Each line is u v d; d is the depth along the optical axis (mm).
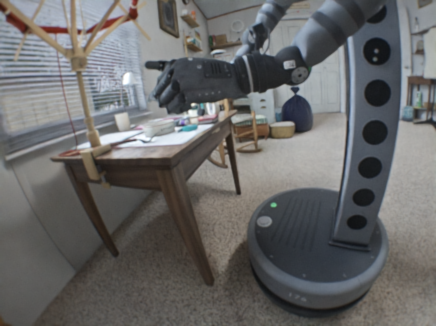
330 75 3130
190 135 440
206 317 379
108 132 822
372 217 306
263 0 2678
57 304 323
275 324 339
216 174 1343
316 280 293
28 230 345
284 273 328
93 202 531
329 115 3130
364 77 248
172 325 348
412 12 1752
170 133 507
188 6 2051
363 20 161
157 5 1277
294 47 219
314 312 297
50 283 354
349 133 315
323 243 385
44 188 443
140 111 1114
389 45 207
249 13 2915
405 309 254
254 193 1028
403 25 1940
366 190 301
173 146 358
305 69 217
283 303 339
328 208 511
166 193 369
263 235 454
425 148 1137
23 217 339
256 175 1247
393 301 292
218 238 708
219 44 3017
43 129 502
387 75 225
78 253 522
